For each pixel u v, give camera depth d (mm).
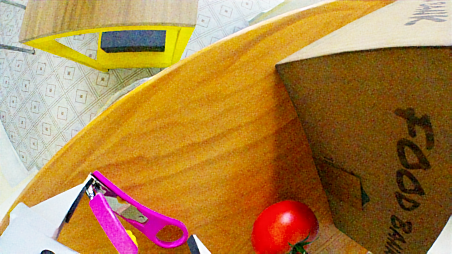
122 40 567
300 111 137
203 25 891
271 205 141
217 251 146
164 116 111
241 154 135
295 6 626
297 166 157
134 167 110
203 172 127
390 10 121
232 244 150
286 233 112
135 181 111
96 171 98
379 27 80
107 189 98
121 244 80
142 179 113
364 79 70
